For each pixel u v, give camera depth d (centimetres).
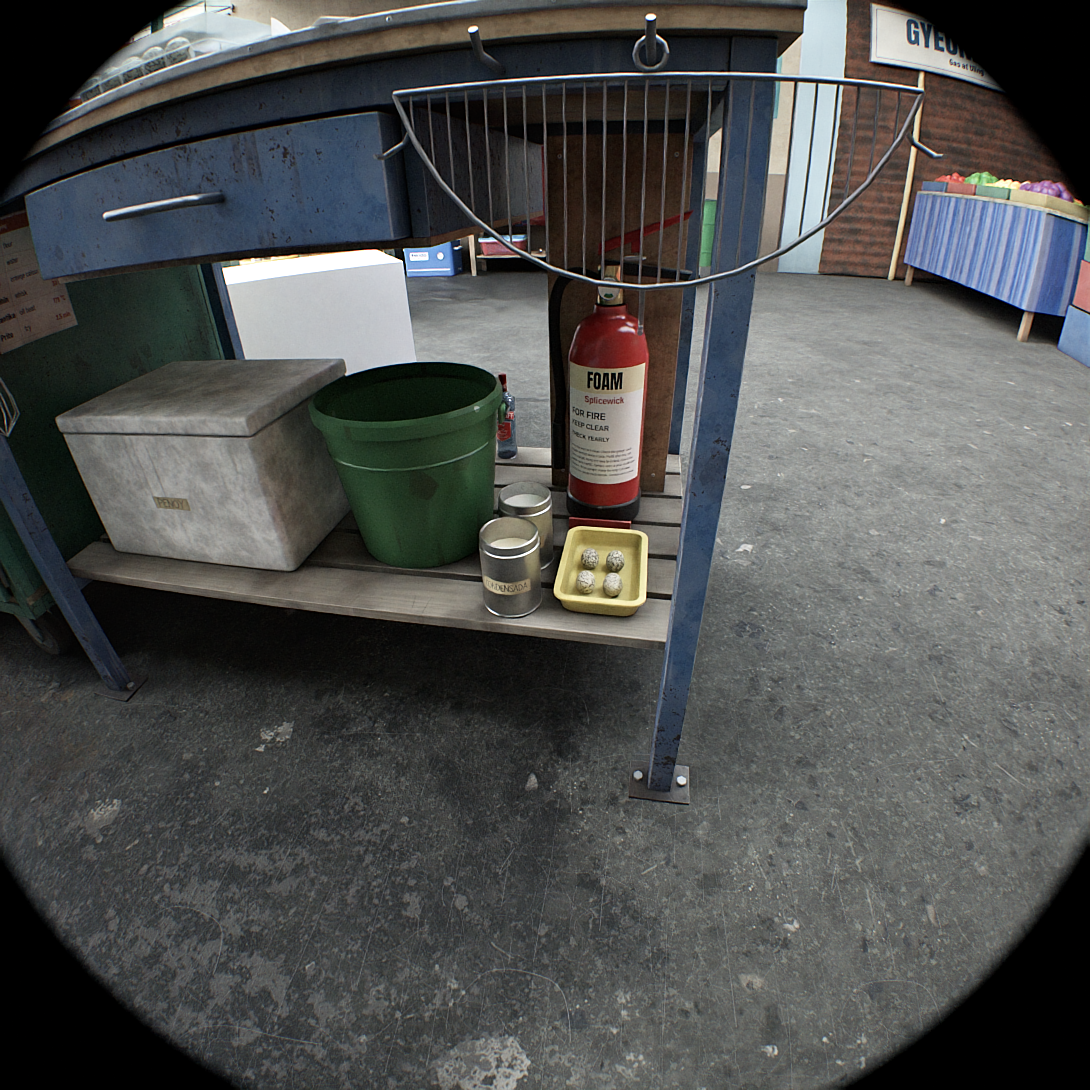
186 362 87.0
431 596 69.5
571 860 64.2
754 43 30.2
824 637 94.2
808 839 64.5
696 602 53.7
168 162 39.8
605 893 60.7
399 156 39.9
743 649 92.7
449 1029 49.1
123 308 88.0
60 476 79.7
